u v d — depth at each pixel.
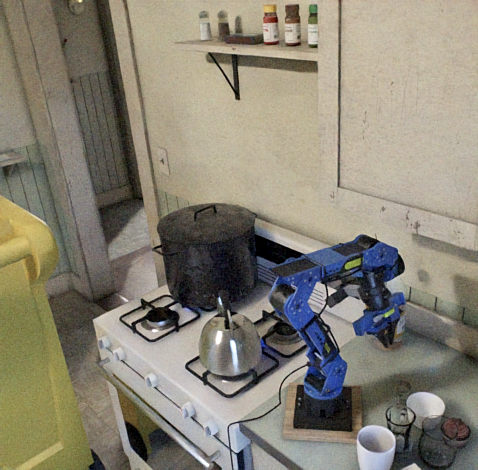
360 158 1.198
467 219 1.061
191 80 2.039
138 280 3.928
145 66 2.227
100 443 2.578
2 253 1.565
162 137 2.331
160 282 2.823
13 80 3.197
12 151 3.306
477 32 0.917
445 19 0.949
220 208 1.930
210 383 1.558
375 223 1.642
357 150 1.195
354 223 1.704
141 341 1.787
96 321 1.912
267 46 1.538
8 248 1.577
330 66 1.155
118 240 4.547
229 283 1.825
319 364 1.314
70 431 2.075
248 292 1.898
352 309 1.751
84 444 2.145
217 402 1.511
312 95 1.637
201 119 2.083
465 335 1.528
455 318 1.556
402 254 1.610
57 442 2.074
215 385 1.573
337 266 1.160
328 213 1.772
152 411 1.682
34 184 3.475
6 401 1.865
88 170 3.378
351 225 1.717
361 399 1.422
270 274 2.005
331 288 1.788
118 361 1.874
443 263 1.516
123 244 4.472
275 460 1.385
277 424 1.366
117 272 4.056
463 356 1.544
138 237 4.571
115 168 5.186
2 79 3.155
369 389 1.453
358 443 1.167
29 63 3.010
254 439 1.360
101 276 3.674
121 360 1.875
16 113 3.266
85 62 4.672
